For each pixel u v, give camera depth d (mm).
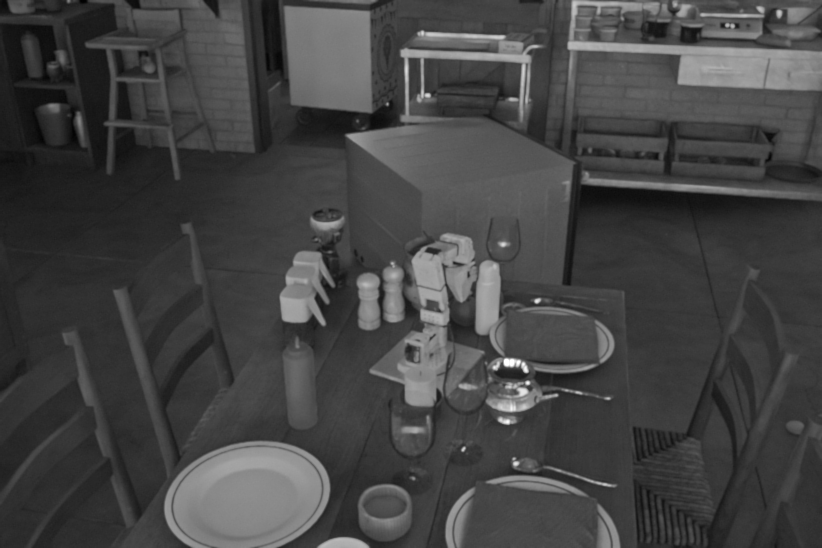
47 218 4326
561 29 4542
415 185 3117
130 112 5273
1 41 4677
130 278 3723
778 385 1514
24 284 3671
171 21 4963
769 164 4453
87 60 4762
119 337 3274
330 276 1927
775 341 1589
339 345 1823
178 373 1968
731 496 1643
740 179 4263
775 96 4479
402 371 1712
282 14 6631
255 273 3767
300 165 5053
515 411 1525
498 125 3793
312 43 5417
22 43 4749
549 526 1294
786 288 3642
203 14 4901
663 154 4285
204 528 1315
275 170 4973
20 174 4910
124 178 4852
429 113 4295
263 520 1338
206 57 5021
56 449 1529
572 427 1565
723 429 2757
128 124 4737
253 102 5093
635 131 4565
